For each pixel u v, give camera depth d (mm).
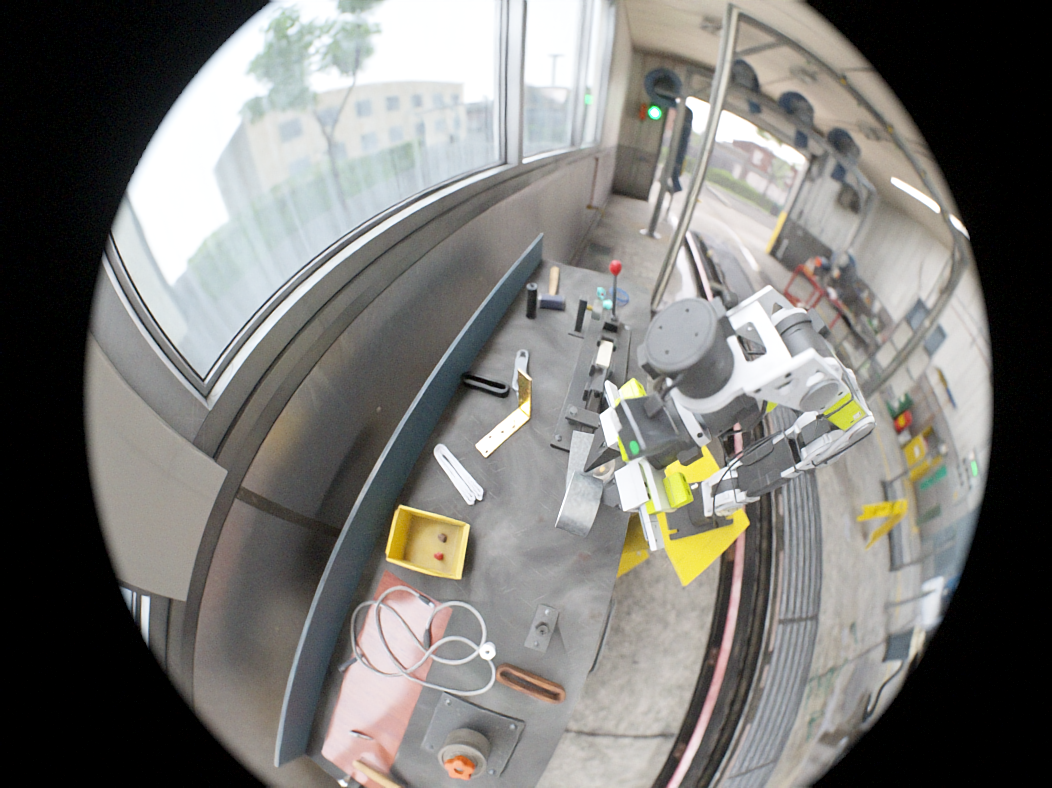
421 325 677
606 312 827
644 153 4346
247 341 248
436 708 270
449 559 453
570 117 1391
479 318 699
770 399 147
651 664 874
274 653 217
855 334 3280
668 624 997
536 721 273
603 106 1915
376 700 250
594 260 2926
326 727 157
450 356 607
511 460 587
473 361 745
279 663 219
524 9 305
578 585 442
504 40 415
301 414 361
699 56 1676
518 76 546
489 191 737
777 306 2968
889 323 2059
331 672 259
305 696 171
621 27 1233
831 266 2411
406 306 590
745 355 194
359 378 501
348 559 365
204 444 164
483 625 383
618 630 1002
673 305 176
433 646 344
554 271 994
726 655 752
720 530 509
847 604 708
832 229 3035
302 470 377
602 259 2960
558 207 1599
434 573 381
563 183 1517
